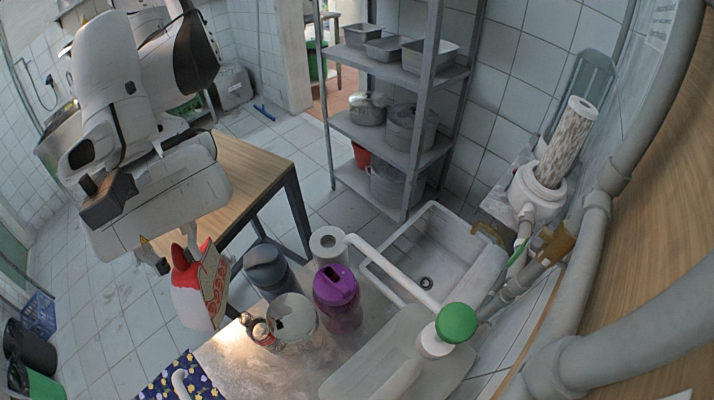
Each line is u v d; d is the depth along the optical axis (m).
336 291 0.368
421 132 0.991
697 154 0.075
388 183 1.404
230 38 2.510
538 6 0.647
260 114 2.540
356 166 1.780
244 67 2.752
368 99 1.341
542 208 0.470
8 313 0.626
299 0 1.737
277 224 1.680
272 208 1.763
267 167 0.786
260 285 0.388
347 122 1.416
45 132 1.227
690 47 0.059
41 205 1.516
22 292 0.930
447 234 1.439
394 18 1.134
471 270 1.145
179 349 1.129
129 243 0.226
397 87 1.414
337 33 2.312
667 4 0.134
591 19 0.527
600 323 0.127
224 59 2.626
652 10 0.224
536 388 0.091
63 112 1.376
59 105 1.337
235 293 1.374
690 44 0.057
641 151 0.140
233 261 1.502
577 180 0.601
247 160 0.810
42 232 1.537
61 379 0.753
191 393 0.408
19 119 0.947
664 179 0.120
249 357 0.479
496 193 0.566
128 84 0.174
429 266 1.459
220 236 0.631
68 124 1.220
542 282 0.395
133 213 0.222
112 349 1.035
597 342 0.066
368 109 1.302
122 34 0.166
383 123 1.409
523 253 0.409
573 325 0.120
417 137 1.015
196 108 2.252
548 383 0.084
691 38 0.054
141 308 1.248
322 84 1.255
